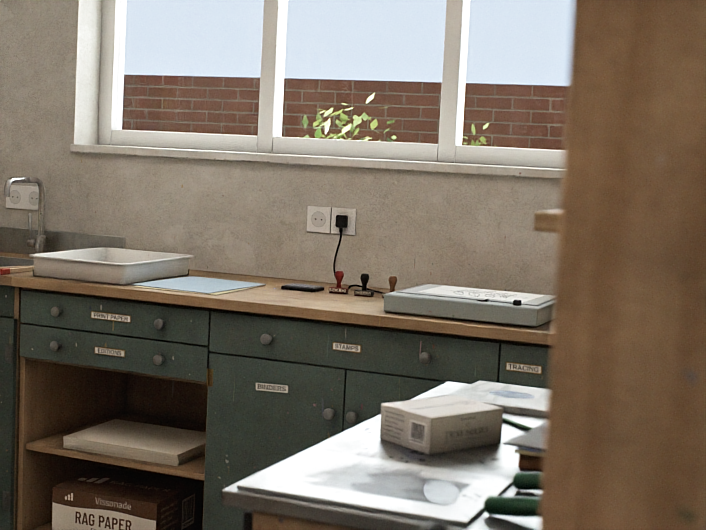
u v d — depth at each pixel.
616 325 0.618
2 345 3.760
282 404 3.395
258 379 3.419
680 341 0.606
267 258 4.056
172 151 4.138
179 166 4.163
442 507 1.489
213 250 4.133
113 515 3.705
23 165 4.417
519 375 3.125
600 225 0.618
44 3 4.336
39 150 4.385
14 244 4.436
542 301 3.268
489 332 3.127
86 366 3.665
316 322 3.344
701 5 0.591
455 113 3.916
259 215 4.057
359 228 3.920
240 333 3.432
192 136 4.297
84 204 4.324
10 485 3.785
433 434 1.766
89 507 3.730
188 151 4.114
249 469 3.450
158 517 3.668
